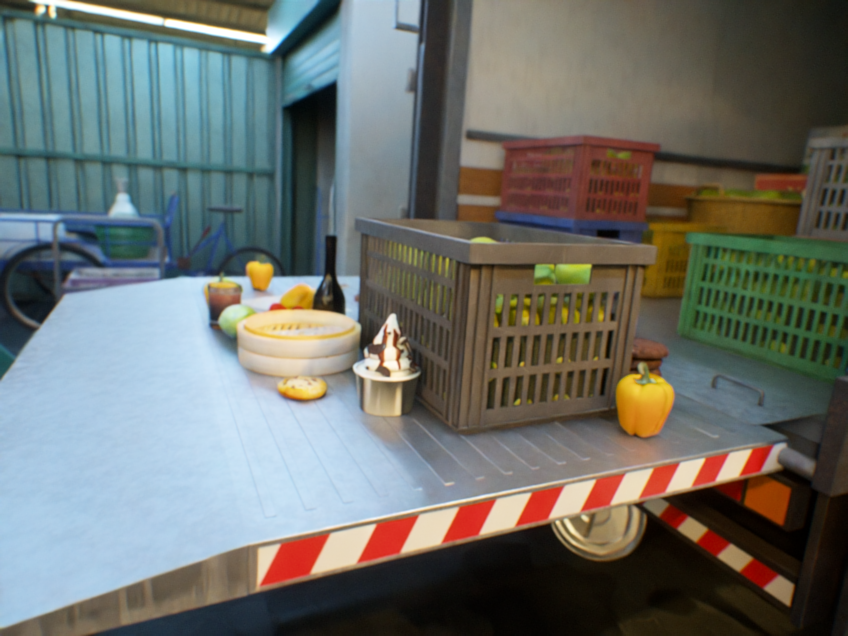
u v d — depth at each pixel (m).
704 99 2.944
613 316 1.014
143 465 0.755
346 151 3.404
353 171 3.408
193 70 4.982
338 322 1.274
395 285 1.074
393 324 0.928
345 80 3.377
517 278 0.847
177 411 0.915
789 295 1.336
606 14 2.586
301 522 0.624
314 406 0.948
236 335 1.267
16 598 0.535
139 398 0.980
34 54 4.509
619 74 2.688
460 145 2.381
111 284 3.529
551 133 2.602
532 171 2.224
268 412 0.909
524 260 0.831
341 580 1.704
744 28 2.951
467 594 1.680
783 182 2.970
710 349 1.507
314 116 5.521
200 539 0.595
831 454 0.867
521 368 0.888
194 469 0.734
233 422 0.867
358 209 3.472
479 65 2.381
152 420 0.889
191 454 0.773
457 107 2.338
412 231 0.964
